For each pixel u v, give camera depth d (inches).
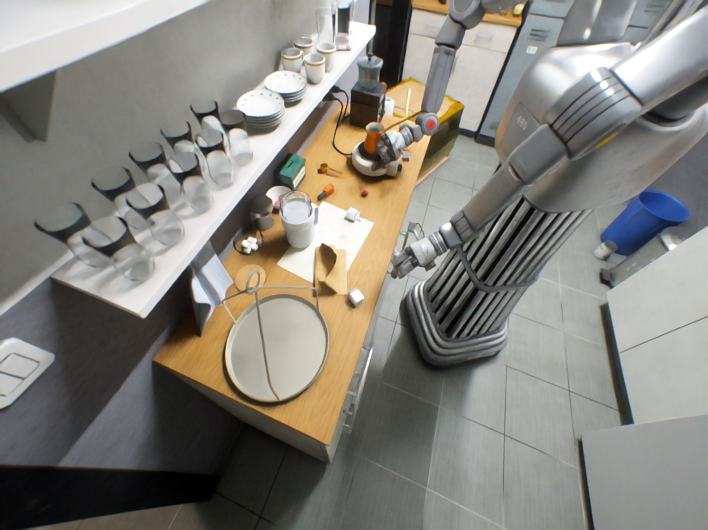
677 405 50.25
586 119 17.29
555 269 81.00
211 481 48.27
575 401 61.93
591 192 29.27
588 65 27.42
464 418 58.91
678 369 51.61
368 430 56.87
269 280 33.77
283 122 29.15
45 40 9.85
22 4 10.92
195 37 23.23
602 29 27.27
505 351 67.13
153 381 29.47
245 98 28.16
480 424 58.45
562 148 18.81
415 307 65.96
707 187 75.02
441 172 101.88
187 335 29.71
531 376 64.28
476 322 55.12
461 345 58.51
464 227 28.01
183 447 38.27
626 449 47.46
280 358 28.81
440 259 80.81
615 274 77.21
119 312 23.58
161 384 30.72
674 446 41.24
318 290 32.46
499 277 44.60
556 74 28.16
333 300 32.78
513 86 95.04
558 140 18.89
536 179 20.60
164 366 28.49
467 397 61.16
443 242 28.75
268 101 28.65
